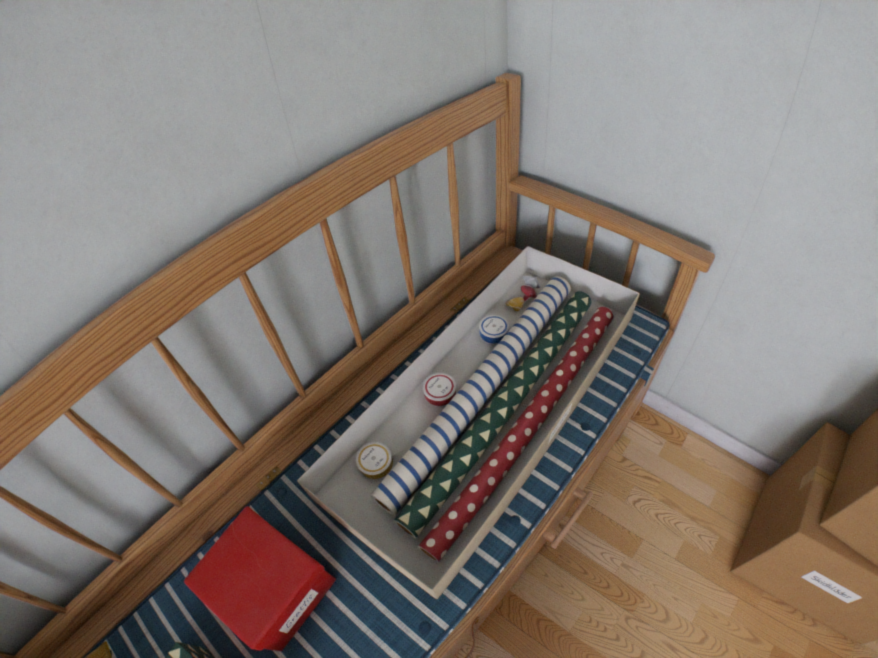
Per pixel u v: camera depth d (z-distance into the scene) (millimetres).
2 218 398
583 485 1089
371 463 828
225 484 852
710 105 778
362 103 770
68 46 371
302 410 950
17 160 386
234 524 670
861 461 765
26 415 468
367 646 637
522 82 1034
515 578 961
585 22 832
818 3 518
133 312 555
